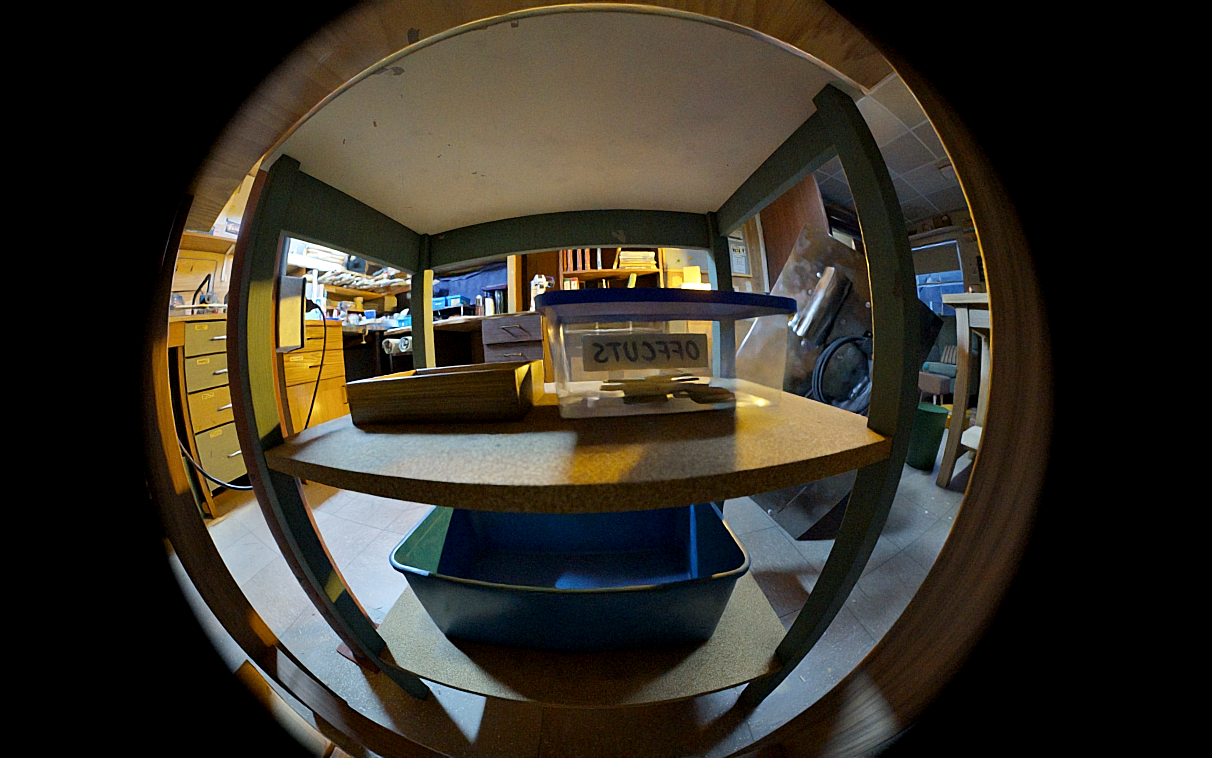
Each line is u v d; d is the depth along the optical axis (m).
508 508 0.124
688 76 0.123
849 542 0.149
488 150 0.225
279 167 0.078
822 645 0.251
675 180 0.316
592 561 0.432
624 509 0.124
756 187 0.266
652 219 0.421
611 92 0.153
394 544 0.610
